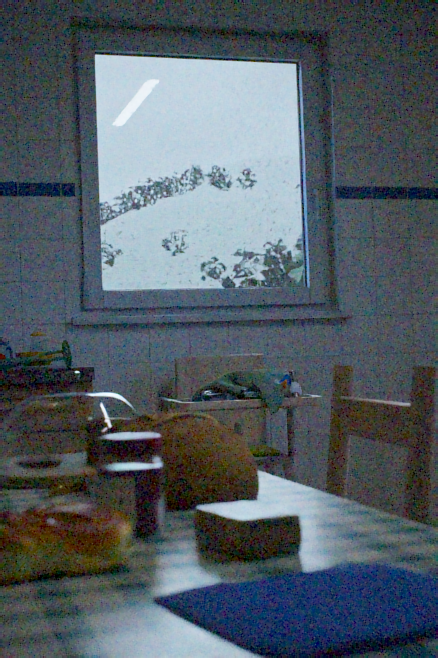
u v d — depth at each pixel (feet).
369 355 12.856
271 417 12.466
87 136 12.164
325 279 13.025
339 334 12.752
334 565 2.756
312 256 12.909
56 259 11.805
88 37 12.208
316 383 12.645
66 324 11.811
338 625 2.069
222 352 12.322
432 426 4.393
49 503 4.129
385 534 3.184
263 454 10.971
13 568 2.659
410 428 4.424
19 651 2.051
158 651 2.016
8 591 2.586
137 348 12.034
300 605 2.282
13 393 9.711
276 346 12.516
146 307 12.299
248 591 2.406
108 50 12.279
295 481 10.792
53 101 11.858
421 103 13.180
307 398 10.062
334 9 12.885
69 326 11.820
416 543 3.021
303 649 1.933
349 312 12.658
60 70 11.894
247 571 2.720
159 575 2.710
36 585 2.643
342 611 2.223
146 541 3.211
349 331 12.791
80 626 2.225
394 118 13.065
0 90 11.694
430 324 13.107
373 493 12.806
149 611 2.333
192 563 2.849
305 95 12.958
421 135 13.164
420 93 13.181
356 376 12.797
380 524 3.366
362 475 12.773
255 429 11.766
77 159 12.194
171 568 2.793
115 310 12.260
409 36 13.165
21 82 11.763
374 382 12.862
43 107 11.824
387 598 2.318
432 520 13.019
